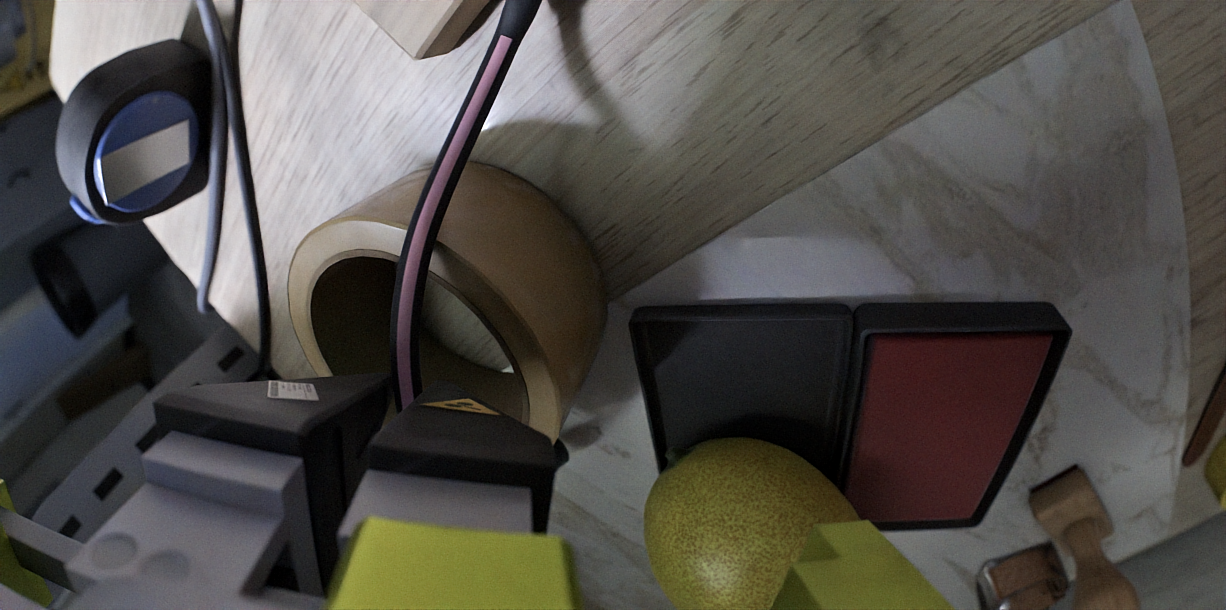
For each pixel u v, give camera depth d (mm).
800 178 129
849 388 151
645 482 222
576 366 141
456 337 197
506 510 58
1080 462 158
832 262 140
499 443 68
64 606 127
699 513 144
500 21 104
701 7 109
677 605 152
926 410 145
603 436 209
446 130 144
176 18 132
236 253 204
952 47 98
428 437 64
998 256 123
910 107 110
